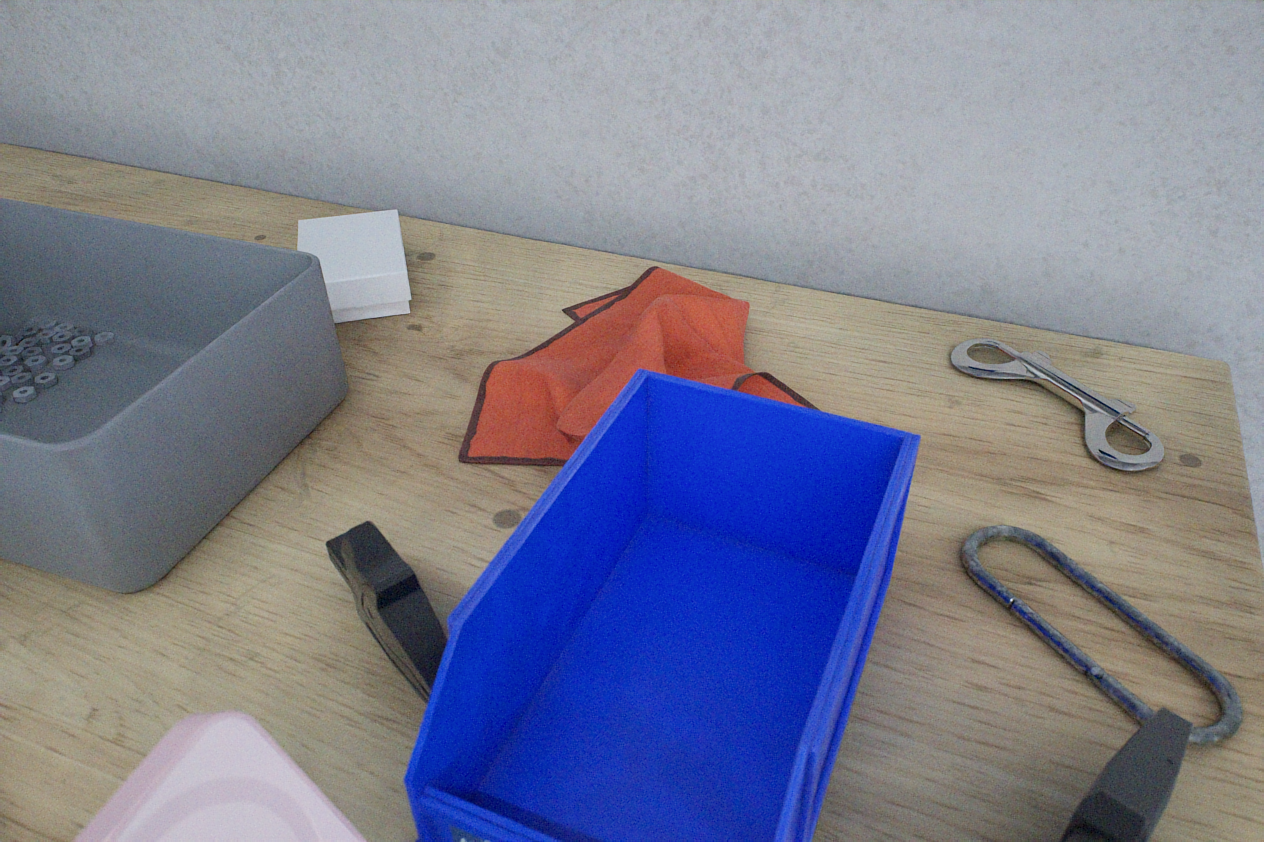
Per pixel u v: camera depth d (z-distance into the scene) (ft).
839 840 0.960
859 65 1.670
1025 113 1.616
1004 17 1.547
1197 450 1.440
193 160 2.383
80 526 1.148
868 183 1.782
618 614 1.178
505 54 1.907
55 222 1.583
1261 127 1.505
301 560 1.275
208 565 1.270
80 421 1.506
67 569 1.221
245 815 0.709
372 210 2.261
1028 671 1.122
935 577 1.240
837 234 1.862
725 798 0.983
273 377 1.366
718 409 1.163
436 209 2.189
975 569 1.225
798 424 1.127
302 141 2.222
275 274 1.482
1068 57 1.546
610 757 1.021
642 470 1.250
